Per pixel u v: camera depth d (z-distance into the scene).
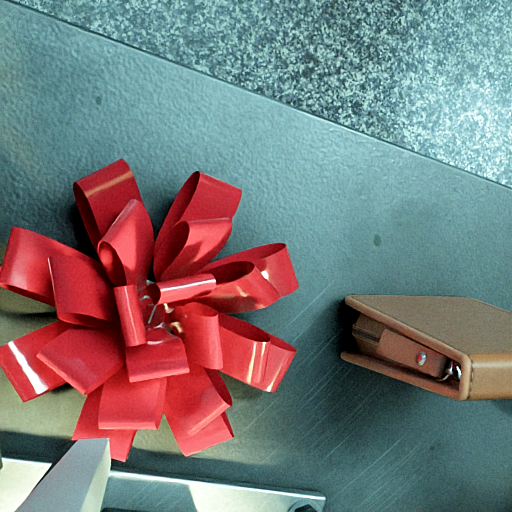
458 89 1.343
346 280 0.396
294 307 0.388
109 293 0.330
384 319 0.355
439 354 0.324
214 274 0.343
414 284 0.413
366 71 1.268
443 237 0.413
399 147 0.391
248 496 0.392
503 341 0.332
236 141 0.357
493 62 1.359
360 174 0.386
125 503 0.367
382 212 0.395
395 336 0.344
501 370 0.309
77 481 0.148
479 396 0.308
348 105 1.268
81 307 0.309
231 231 0.366
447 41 1.314
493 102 1.378
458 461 0.452
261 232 0.372
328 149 0.376
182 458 0.382
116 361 0.327
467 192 0.413
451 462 0.450
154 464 0.376
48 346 0.315
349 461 0.422
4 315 0.333
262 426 0.395
